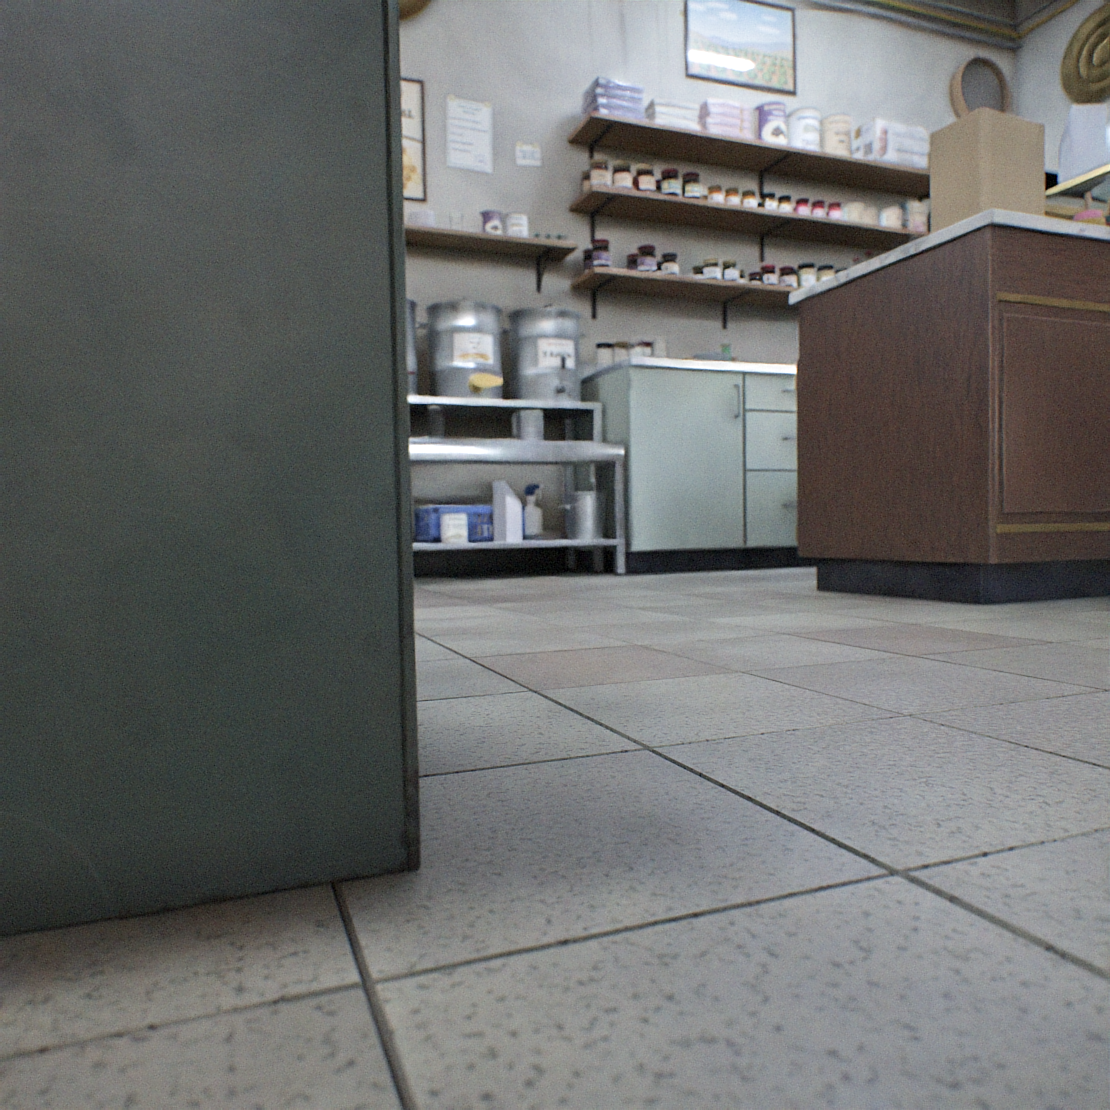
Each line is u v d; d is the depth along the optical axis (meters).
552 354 3.601
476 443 3.244
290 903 0.454
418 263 3.734
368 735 0.482
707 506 3.607
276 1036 0.334
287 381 0.461
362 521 0.477
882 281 2.218
